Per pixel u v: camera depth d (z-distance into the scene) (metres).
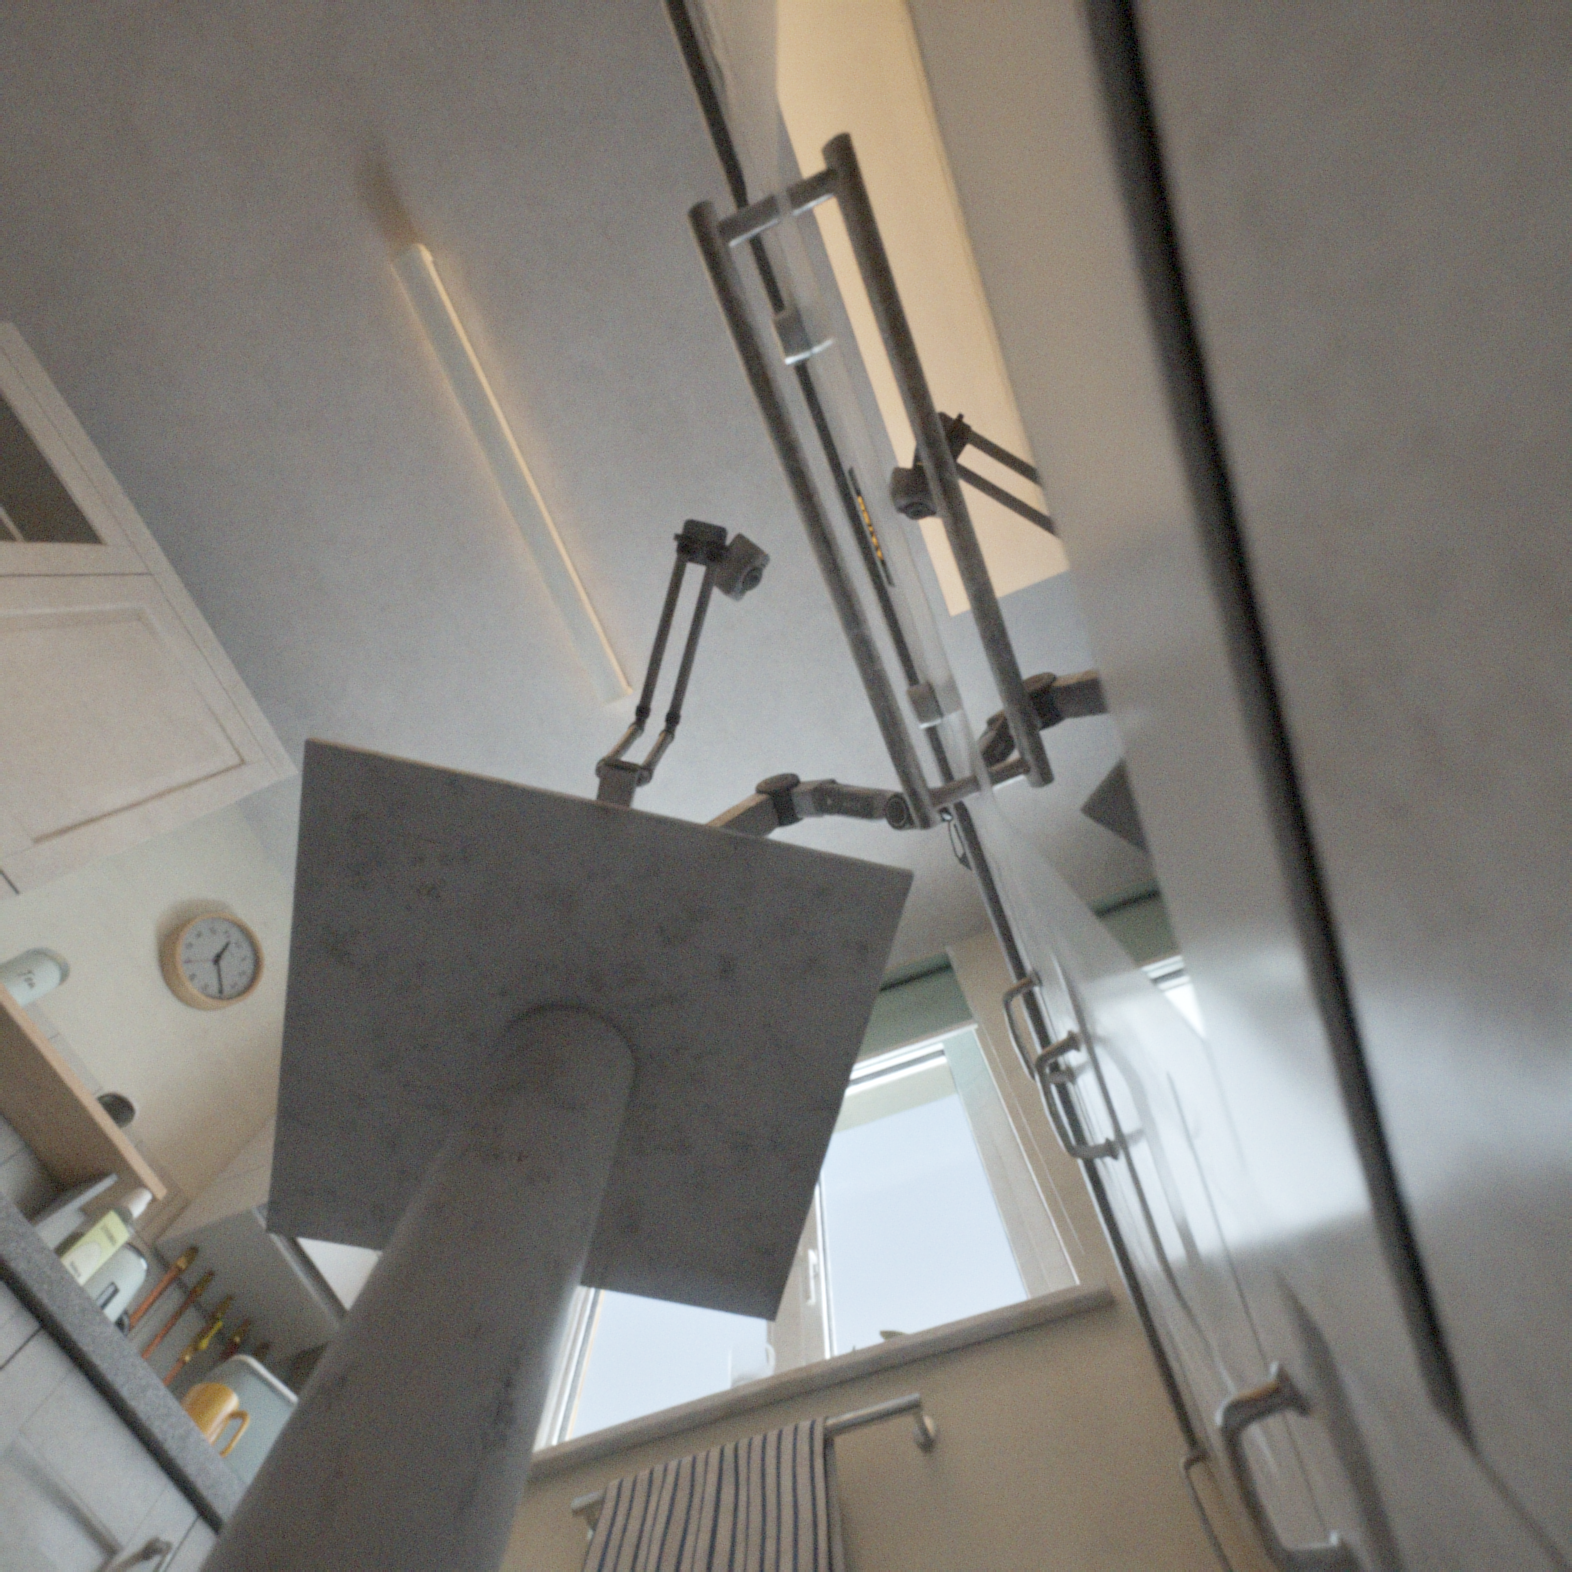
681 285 1.921
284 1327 1.731
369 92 1.818
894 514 0.529
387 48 1.796
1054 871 0.461
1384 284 0.105
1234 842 0.206
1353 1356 0.290
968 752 0.620
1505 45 0.084
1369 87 0.098
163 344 1.966
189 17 1.787
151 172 1.867
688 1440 1.334
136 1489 1.033
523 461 1.999
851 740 2.248
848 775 2.278
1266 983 0.221
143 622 1.851
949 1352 1.297
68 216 1.894
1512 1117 0.147
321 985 0.698
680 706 1.079
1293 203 0.115
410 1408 0.378
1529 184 0.086
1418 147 0.095
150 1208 1.690
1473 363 0.098
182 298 1.937
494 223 1.886
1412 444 0.110
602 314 1.940
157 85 1.821
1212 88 0.122
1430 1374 0.230
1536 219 0.086
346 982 0.697
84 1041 1.692
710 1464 1.206
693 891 0.671
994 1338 1.290
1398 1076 0.179
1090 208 0.159
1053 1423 1.154
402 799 0.648
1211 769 0.202
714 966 0.691
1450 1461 0.244
